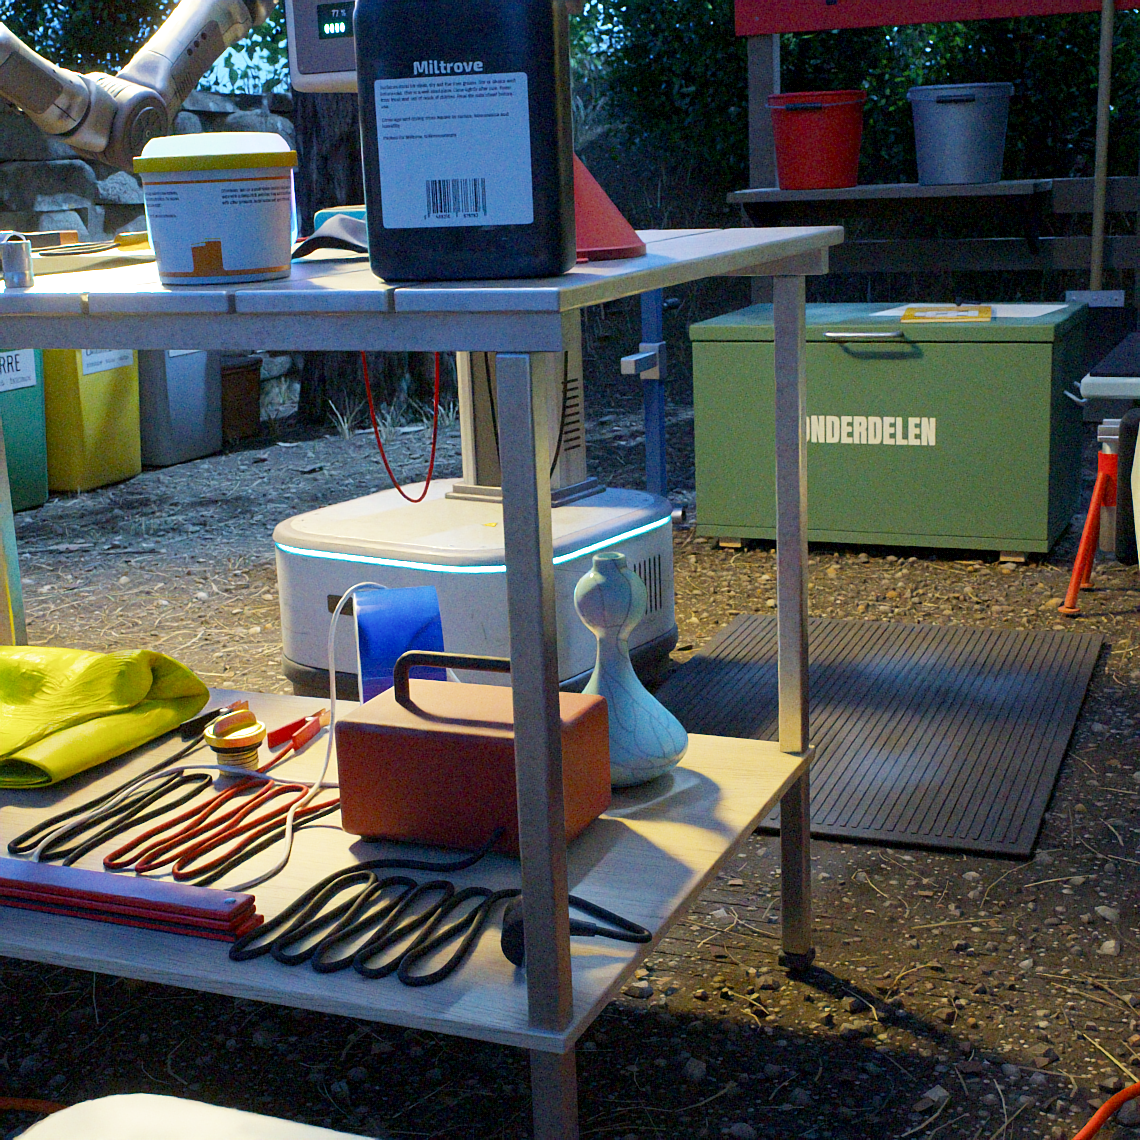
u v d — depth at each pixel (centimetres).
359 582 216.9
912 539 305.9
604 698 136.8
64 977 162.5
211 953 118.1
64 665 172.5
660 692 235.4
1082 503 348.0
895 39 796.3
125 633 281.5
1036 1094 136.1
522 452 97.3
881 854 182.0
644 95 574.7
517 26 95.9
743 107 534.9
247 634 278.1
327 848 135.3
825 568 305.0
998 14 440.2
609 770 137.9
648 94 581.6
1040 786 195.9
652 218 595.5
